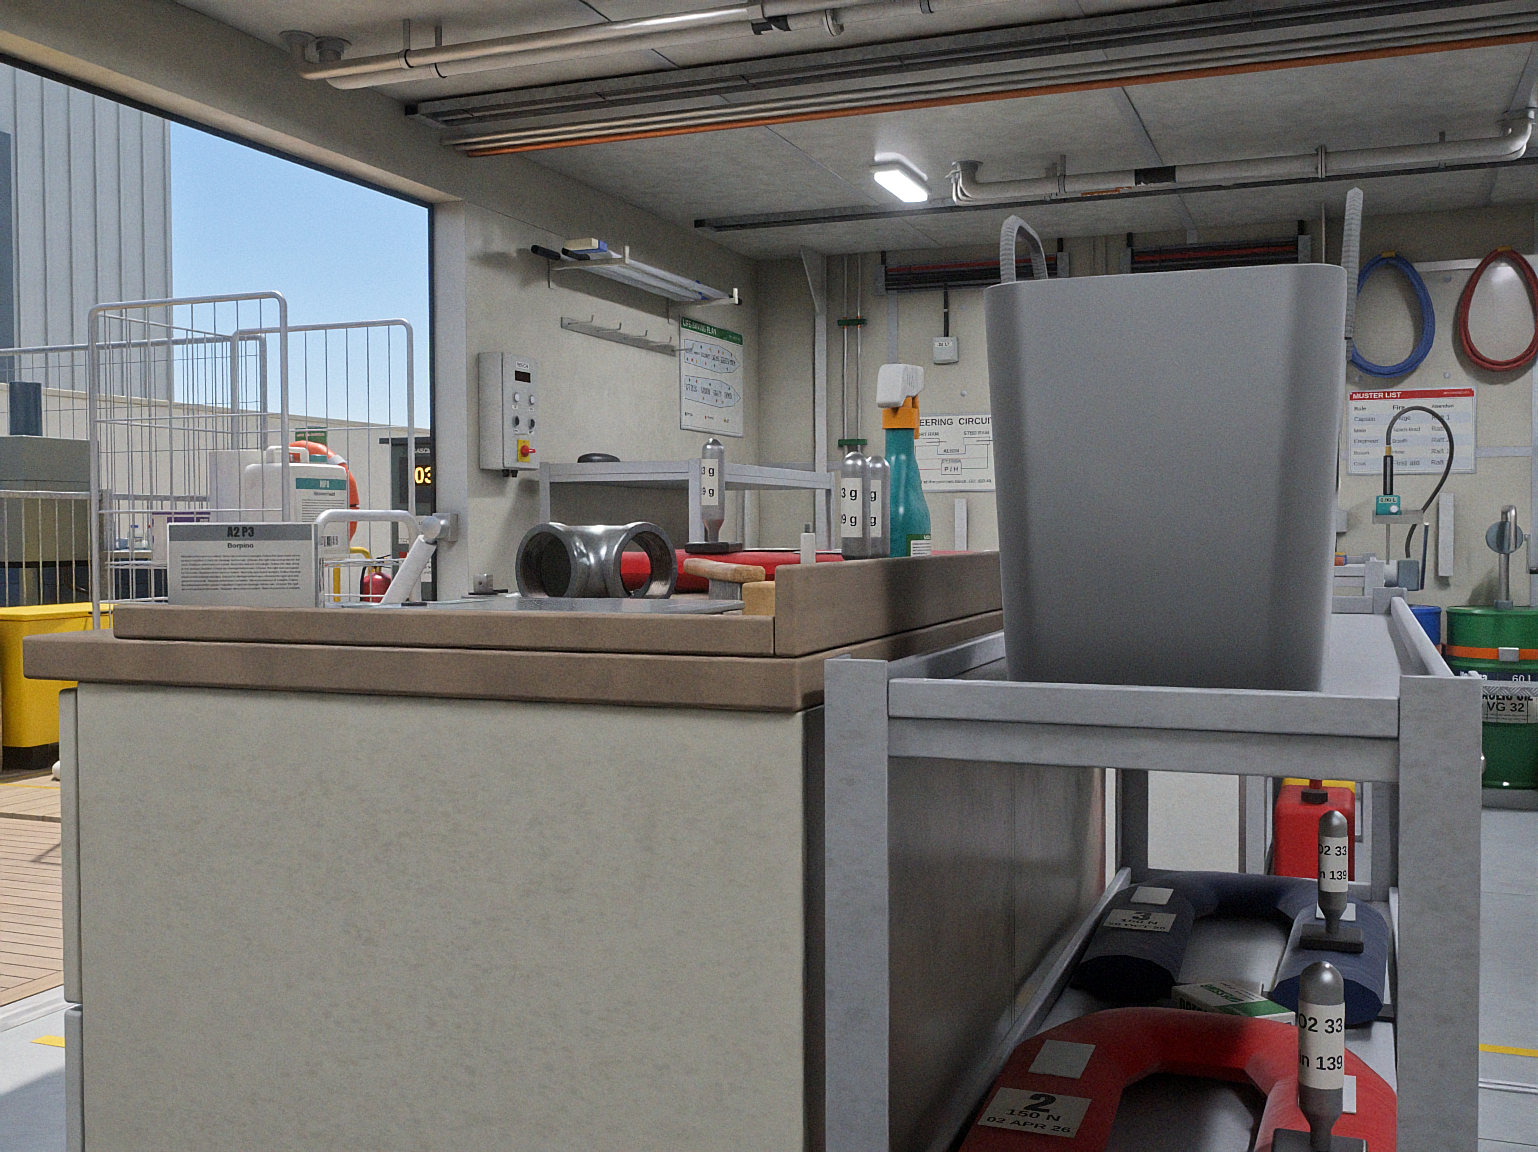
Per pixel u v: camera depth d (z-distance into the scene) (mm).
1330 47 3437
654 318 5532
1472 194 5241
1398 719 709
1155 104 4110
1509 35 3363
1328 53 3448
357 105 3881
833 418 6380
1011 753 779
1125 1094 1145
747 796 834
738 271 6282
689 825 848
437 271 4387
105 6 3098
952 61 3618
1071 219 5637
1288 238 5697
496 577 4524
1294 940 1441
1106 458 847
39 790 5559
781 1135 832
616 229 5243
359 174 4030
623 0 3285
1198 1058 1151
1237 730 735
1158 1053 1158
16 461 6710
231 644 957
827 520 5643
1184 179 4522
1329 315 809
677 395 5724
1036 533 865
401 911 920
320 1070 945
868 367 6317
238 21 3409
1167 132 4402
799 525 6449
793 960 827
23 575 6612
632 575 1634
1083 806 1688
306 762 943
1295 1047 1123
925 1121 1069
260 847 958
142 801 992
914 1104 1041
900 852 1005
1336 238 5638
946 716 788
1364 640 1322
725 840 840
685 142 4492
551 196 4819
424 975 915
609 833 866
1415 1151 710
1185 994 1302
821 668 854
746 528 6248
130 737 994
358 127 3885
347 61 3444
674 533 5706
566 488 4922
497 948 896
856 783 807
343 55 3656
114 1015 1006
